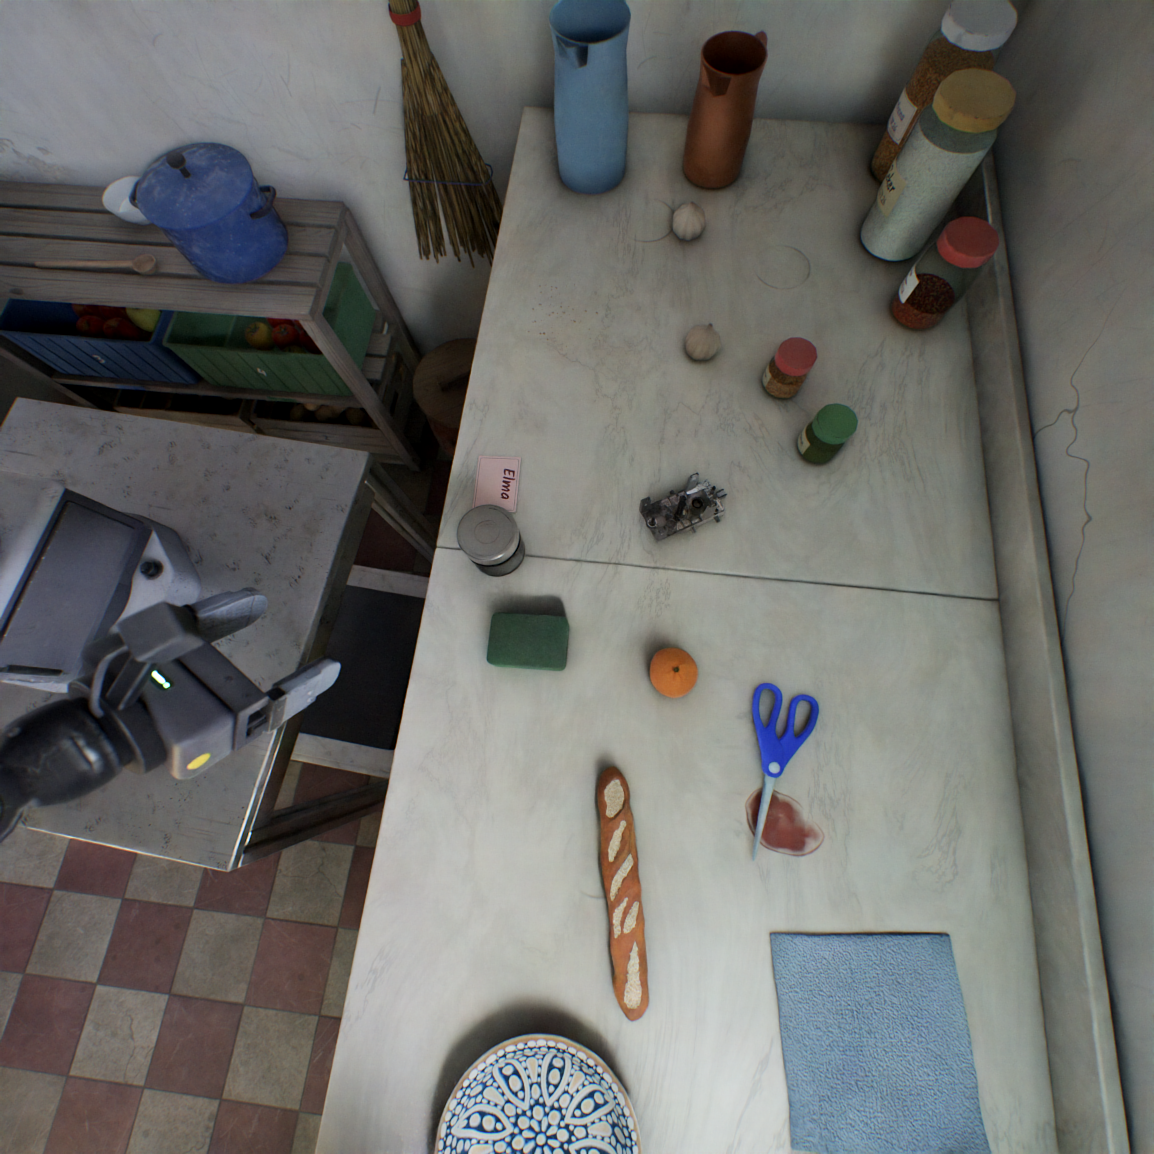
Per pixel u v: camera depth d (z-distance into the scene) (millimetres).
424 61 789
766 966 533
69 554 522
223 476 690
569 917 548
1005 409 650
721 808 574
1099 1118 452
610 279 776
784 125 855
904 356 728
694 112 743
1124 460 510
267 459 696
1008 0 712
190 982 1276
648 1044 517
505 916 550
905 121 732
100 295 1029
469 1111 494
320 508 674
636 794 580
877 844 561
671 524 657
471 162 924
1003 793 572
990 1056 508
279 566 654
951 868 553
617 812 555
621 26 678
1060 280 610
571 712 606
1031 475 610
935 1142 486
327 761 1278
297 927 1304
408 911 553
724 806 575
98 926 1314
